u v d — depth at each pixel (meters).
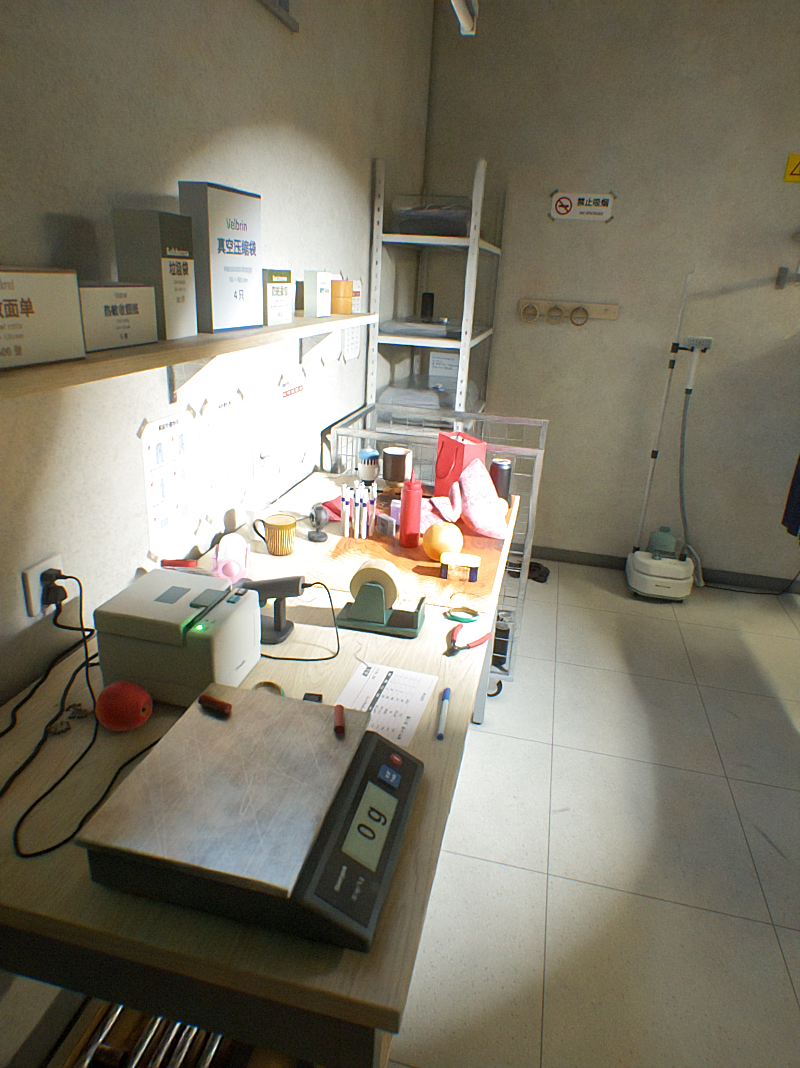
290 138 1.932
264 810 0.804
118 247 1.115
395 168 3.047
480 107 3.446
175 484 1.569
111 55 1.179
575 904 1.870
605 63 3.265
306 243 2.149
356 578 1.378
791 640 3.364
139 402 1.392
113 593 1.390
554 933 1.784
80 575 1.281
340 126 2.306
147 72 1.279
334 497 2.202
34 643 1.184
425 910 0.809
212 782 0.842
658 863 2.019
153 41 1.285
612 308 3.602
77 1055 1.228
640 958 1.731
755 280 3.424
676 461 3.803
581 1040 1.536
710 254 3.431
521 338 3.772
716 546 3.909
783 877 1.995
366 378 3.034
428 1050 1.499
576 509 4.023
